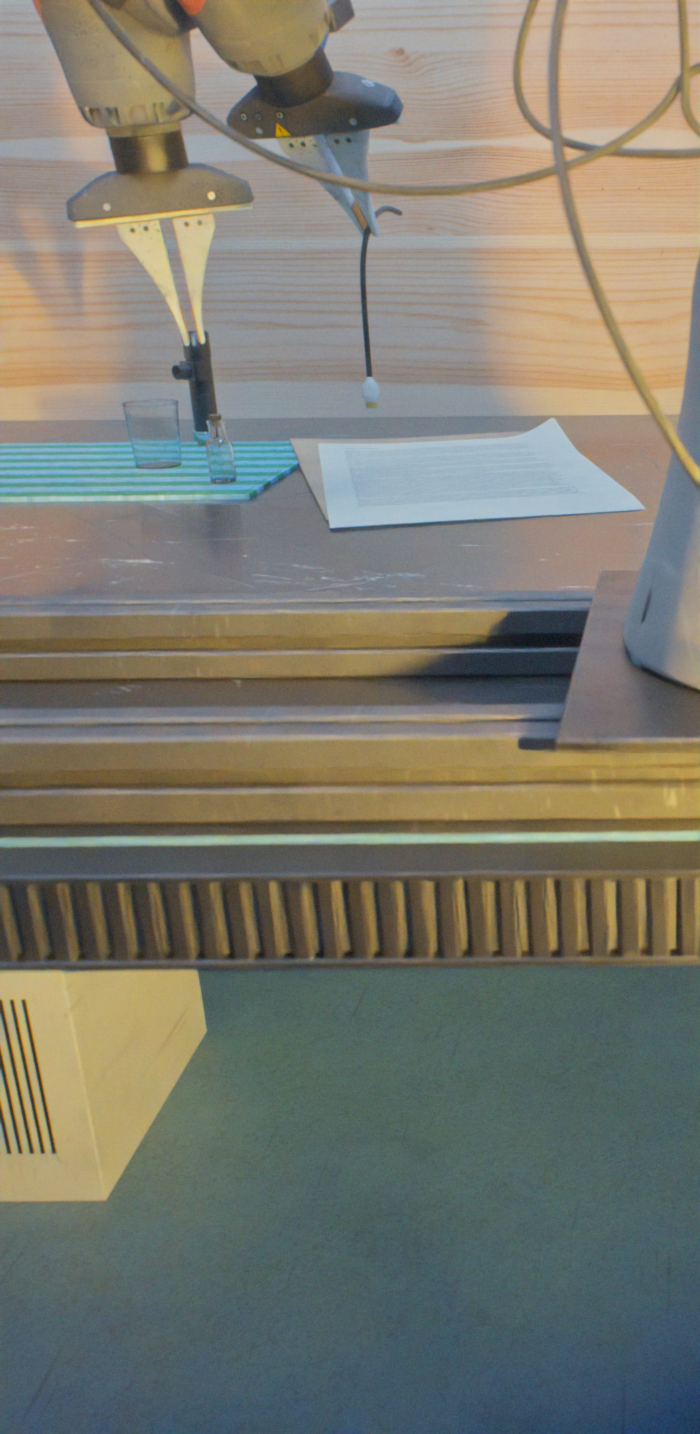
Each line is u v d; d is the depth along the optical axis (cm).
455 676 79.2
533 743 58.9
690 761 59.3
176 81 115.6
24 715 61.6
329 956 57.7
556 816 60.1
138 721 61.1
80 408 180.6
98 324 177.0
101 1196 124.1
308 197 171.9
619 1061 144.1
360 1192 125.1
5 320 176.8
